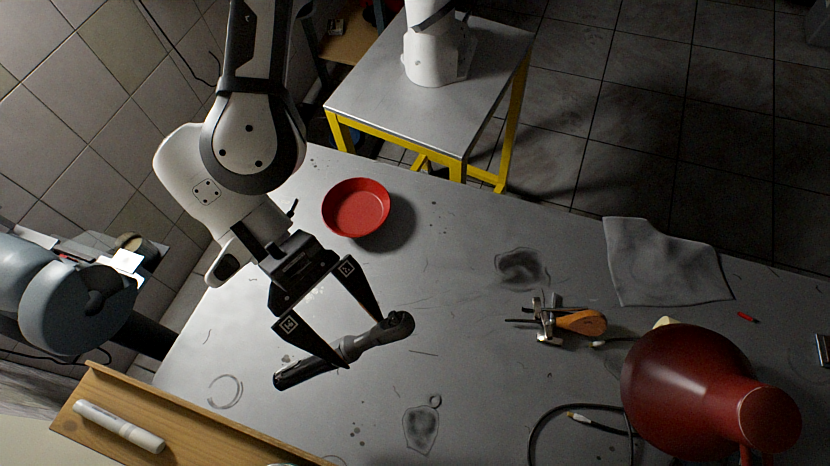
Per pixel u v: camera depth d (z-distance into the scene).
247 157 0.468
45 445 0.483
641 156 2.096
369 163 1.054
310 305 0.893
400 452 0.760
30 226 1.248
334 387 0.816
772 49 2.384
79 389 0.577
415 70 1.131
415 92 1.143
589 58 2.418
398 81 1.164
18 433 0.486
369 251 0.944
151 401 0.566
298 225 0.983
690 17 2.534
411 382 0.814
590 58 2.417
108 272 0.861
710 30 2.476
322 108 2.270
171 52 1.524
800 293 0.857
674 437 0.432
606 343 0.830
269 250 0.524
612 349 0.824
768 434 0.355
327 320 0.877
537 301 0.844
